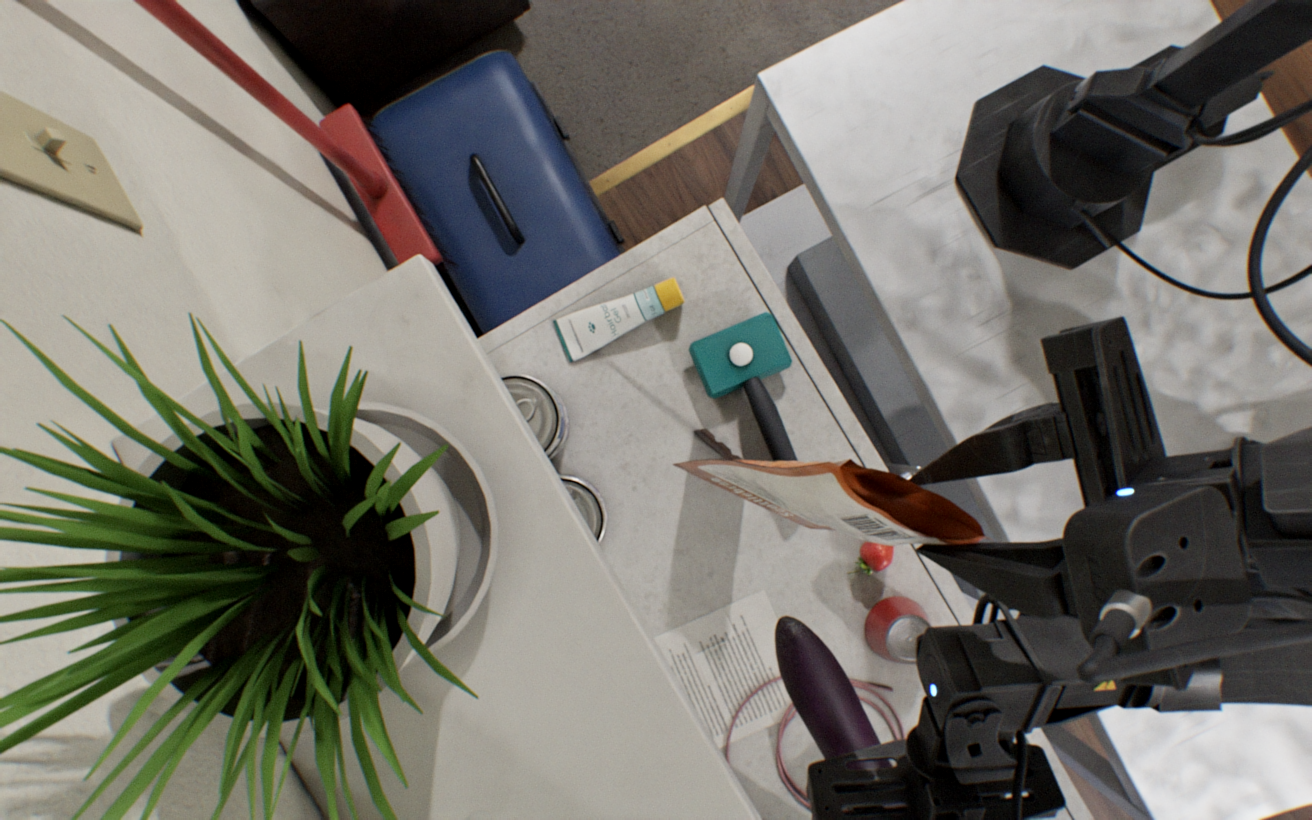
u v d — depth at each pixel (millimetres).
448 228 1372
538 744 354
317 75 1586
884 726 788
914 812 465
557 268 1369
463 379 360
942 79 834
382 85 1586
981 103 824
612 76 1685
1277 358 823
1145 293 826
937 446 1337
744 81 1684
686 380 801
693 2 1691
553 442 722
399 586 277
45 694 207
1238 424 821
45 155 439
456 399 360
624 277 804
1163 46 835
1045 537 817
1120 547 228
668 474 797
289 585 277
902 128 832
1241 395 822
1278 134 831
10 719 199
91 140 497
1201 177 830
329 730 227
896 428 1338
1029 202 796
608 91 1684
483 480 344
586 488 769
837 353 1411
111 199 478
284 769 190
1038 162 749
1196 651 212
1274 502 261
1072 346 315
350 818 353
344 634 238
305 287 769
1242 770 808
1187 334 824
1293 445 269
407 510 258
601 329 789
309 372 360
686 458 798
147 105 633
